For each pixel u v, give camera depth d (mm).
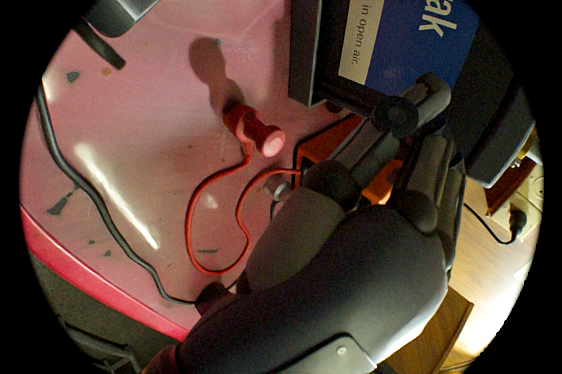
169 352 78
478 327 593
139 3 81
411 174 78
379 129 80
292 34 184
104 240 176
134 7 81
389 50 143
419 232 65
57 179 126
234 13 146
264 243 76
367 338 64
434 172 78
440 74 127
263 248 75
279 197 282
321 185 78
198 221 245
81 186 135
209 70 159
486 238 477
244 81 185
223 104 184
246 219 311
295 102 242
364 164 78
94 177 144
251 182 267
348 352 62
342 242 67
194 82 157
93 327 1373
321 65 191
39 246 135
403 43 134
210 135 193
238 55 167
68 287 1075
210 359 64
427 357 359
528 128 99
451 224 81
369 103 173
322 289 62
